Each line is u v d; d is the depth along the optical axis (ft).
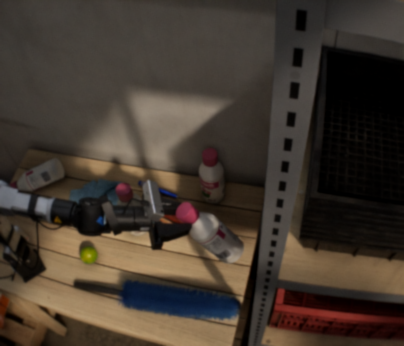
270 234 1.937
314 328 3.859
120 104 4.035
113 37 3.345
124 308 3.759
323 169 2.458
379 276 2.337
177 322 3.655
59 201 2.860
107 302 3.800
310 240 2.309
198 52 3.286
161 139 4.337
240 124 3.865
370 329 3.546
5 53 3.769
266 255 2.132
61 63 3.735
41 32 3.448
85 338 6.088
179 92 3.713
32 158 4.915
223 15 2.937
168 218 4.220
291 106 1.256
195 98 3.728
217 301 3.517
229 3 2.838
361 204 1.918
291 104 1.249
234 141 4.084
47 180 4.466
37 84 4.066
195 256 4.072
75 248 4.162
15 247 3.590
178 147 4.379
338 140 2.504
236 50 3.180
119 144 4.591
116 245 4.161
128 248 4.135
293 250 2.497
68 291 3.878
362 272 2.366
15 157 5.469
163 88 3.718
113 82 3.800
